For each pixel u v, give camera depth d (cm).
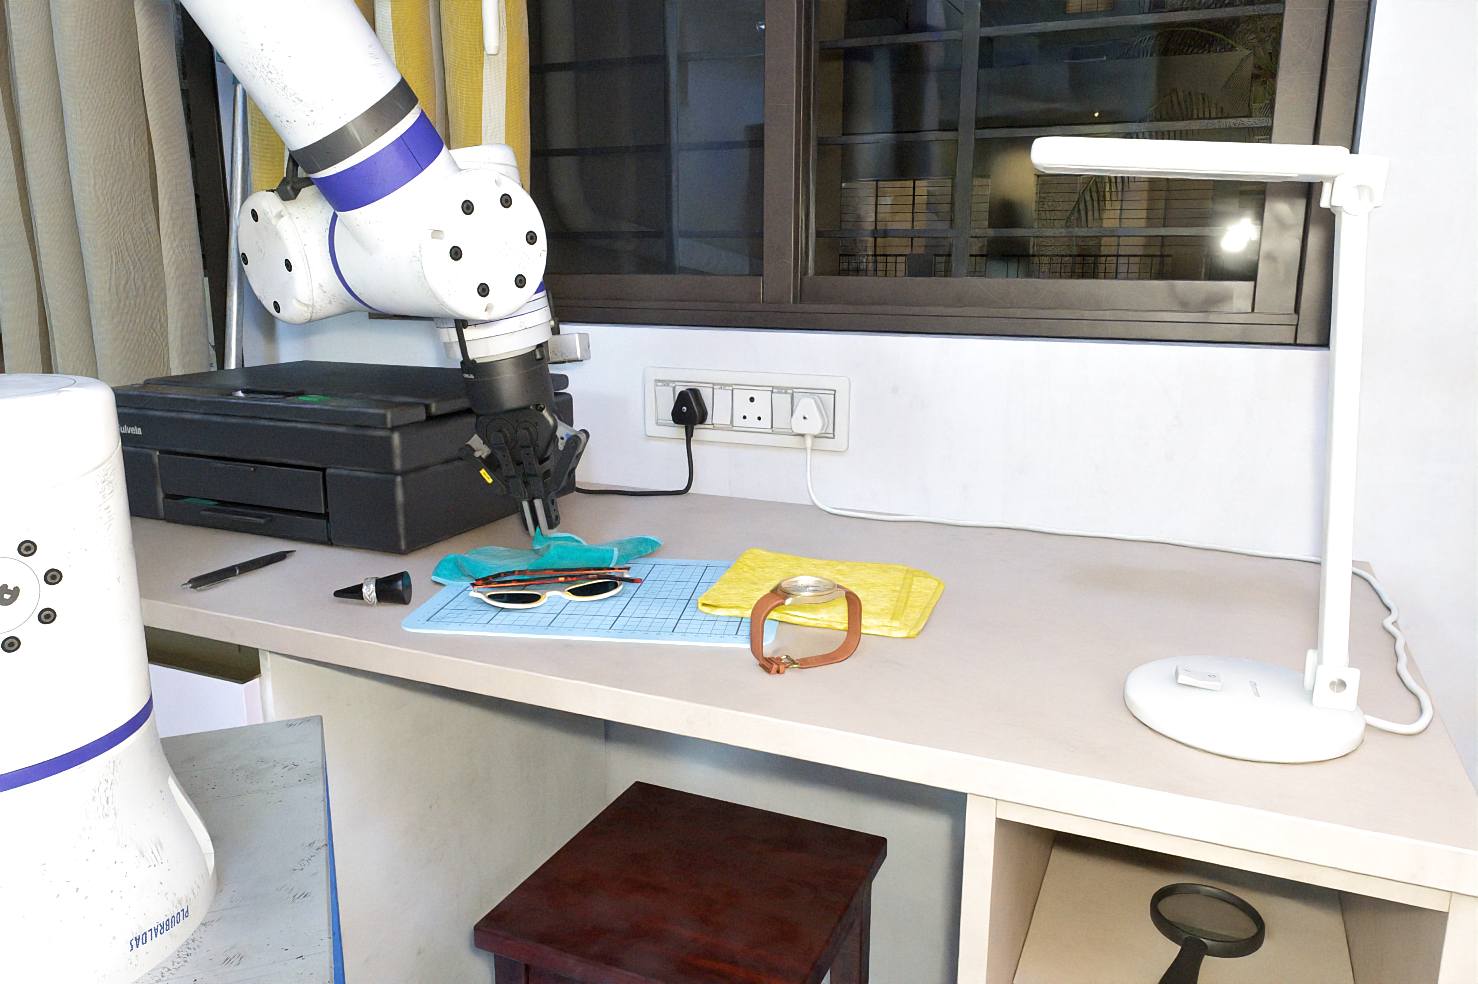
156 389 115.6
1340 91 102.2
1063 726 67.3
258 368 132.9
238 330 145.0
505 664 77.2
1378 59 96.7
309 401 106.2
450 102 120.0
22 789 48.6
